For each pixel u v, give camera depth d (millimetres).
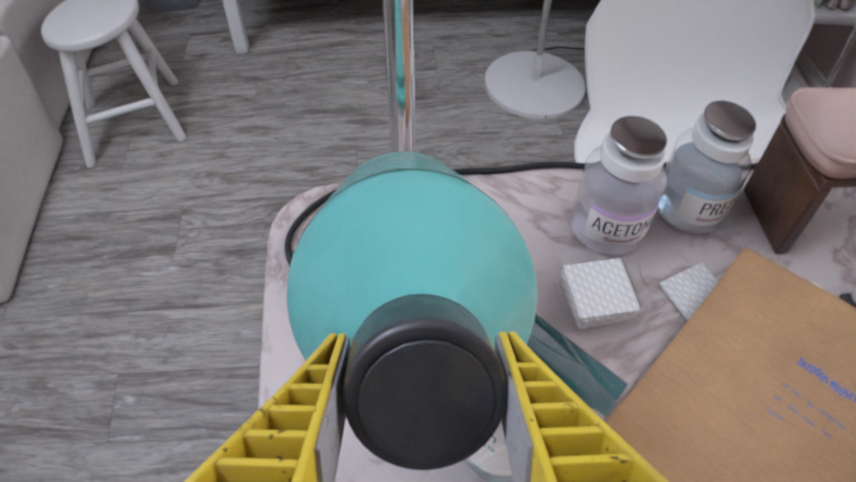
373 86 1834
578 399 122
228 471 101
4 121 1376
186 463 1167
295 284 192
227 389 1263
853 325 443
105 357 1301
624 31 945
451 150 1674
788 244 521
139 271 1438
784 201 511
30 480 1128
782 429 425
